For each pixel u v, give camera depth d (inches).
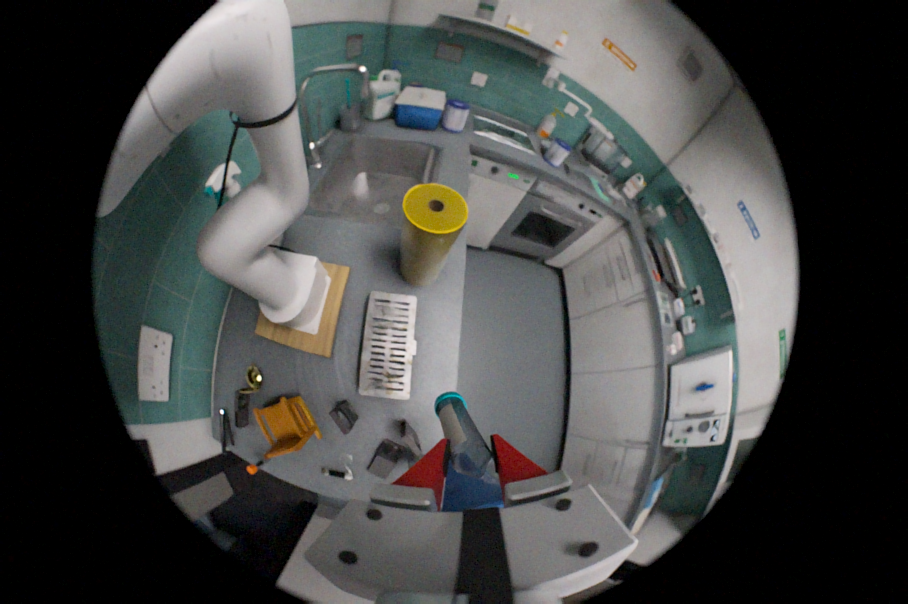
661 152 31.49
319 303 14.00
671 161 31.45
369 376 12.66
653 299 29.05
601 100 28.18
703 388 10.26
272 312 10.73
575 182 34.56
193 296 7.44
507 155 31.00
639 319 32.55
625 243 39.88
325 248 17.00
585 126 37.16
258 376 10.56
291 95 2.80
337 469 9.53
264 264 7.75
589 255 53.92
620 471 18.91
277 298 9.63
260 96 1.98
